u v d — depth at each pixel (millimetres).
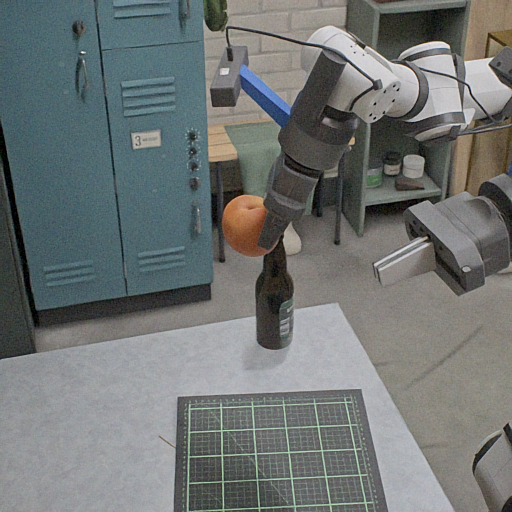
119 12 2335
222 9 2487
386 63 1114
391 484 1226
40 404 1358
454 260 800
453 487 2310
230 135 3069
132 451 1276
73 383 1399
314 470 1243
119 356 1455
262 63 3138
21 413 1342
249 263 3195
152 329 2868
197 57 2466
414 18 3178
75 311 2880
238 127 3119
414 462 1260
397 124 3406
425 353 2771
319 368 1432
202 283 2901
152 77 2462
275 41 3105
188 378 1410
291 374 1419
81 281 2760
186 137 2593
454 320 2914
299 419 1329
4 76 2345
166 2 2352
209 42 3039
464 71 1270
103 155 2550
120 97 2468
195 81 2504
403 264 833
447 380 2664
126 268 2786
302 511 1182
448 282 838
